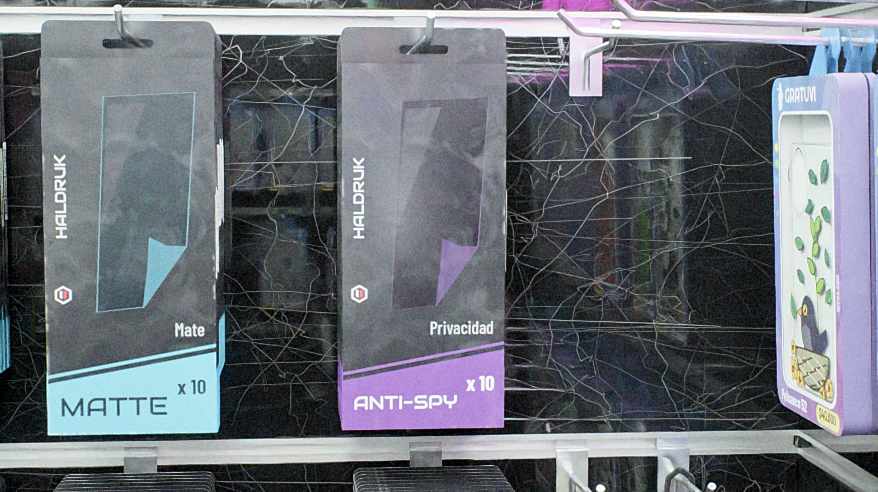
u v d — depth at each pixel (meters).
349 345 0.936
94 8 1.007
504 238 0.938
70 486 0.986
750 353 1.066
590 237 1.049
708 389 1.065
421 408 0.945
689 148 1.051
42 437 1.025
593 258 1.051
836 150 0.834
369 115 0.923
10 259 1.014
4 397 1.021
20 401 1.022
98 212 0.904
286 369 1.037
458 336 0.942
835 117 0.834
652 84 1.045
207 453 1.046
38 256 1.016
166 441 1.033
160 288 0.912
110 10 1.008
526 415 1.055
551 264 1.048
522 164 1.041
